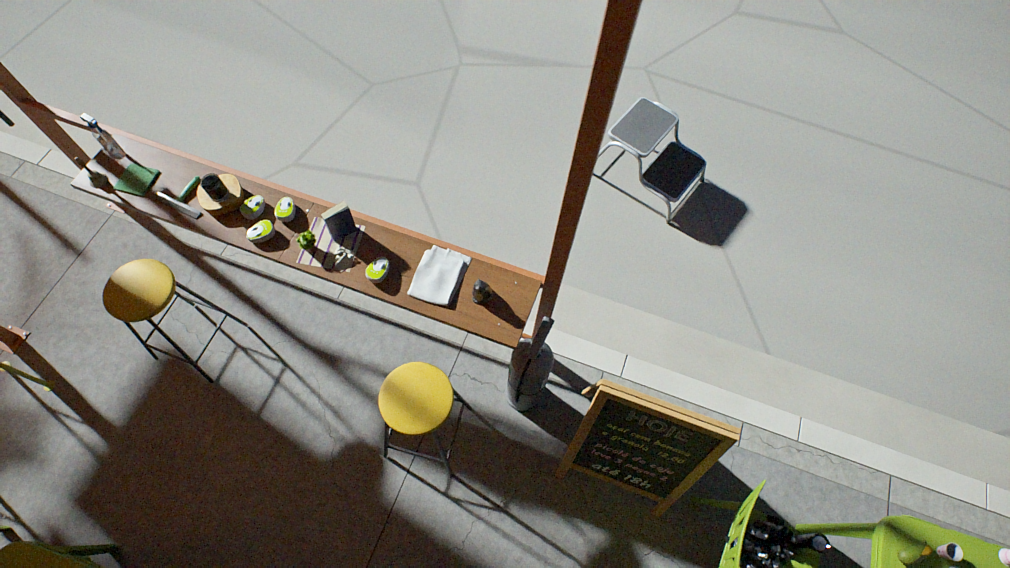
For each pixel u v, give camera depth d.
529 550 2.810
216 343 3.232
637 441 2.451
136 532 2.795
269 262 3.466
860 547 2.853
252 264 3.457
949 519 2.921
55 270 3.404
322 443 3.007
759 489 2.148
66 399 3.070
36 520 2.804
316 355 3.217
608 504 2.913
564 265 2.228
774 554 2.393
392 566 2.762
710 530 2.871
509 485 2.941
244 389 3.121
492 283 2.380
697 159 3.639
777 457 3.038
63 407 3.051
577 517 2.882
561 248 2.129
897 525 2.232
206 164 2.650
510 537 2.833
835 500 2.949
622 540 2.841
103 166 2.587
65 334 3.230
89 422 3.020
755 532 2.422
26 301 3.312
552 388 3.171
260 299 3.358
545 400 3.140
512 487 2.937
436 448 3.012
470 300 2.344
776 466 3.017
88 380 3.119
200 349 3.214
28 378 2.943
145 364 3.167
